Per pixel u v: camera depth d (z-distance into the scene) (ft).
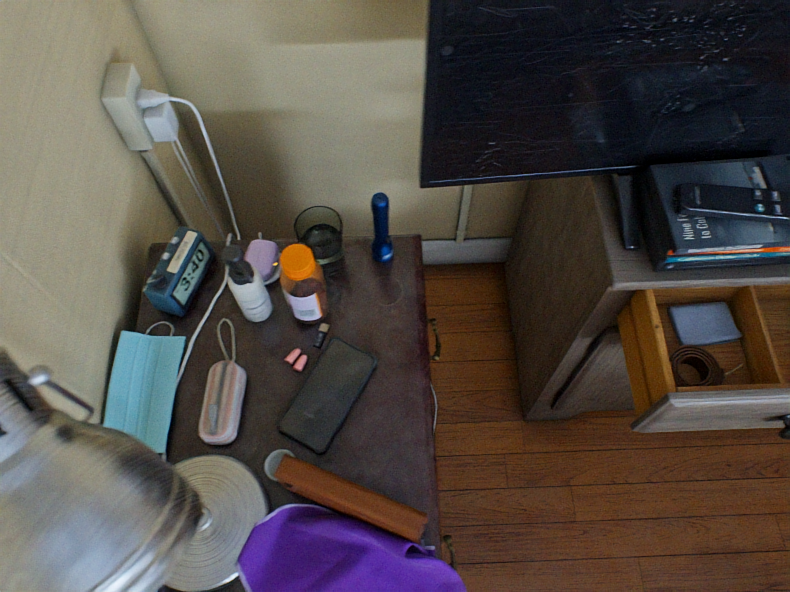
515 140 2.733
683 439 5.330
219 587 2.614
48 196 2.546
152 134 3.348
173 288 3.055
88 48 2.941
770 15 2.227
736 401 2.876
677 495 5.131
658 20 2.202
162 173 3.726
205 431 2.830
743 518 5.051
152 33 3.655
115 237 3.162
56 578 1.159
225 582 2.597
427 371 3.108
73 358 2.701
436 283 5.986
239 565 2.593
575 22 2.177
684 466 5.232
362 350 3.077
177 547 1.298
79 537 1.180
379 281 3.294
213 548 2.621
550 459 5.262
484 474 5.211
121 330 3.195
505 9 2.101
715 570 4.886
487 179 2.973
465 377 5.578
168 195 3.879
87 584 1.179
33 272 2.414
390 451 2.909
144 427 2.950
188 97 4.110
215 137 4.458
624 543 4.974
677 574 4.875
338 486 2.519
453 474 5.213
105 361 3.003
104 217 3.047
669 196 2.837
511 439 5.337
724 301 3.557
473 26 2.153
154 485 1.318
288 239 3.439
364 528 2.587
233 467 2.787
